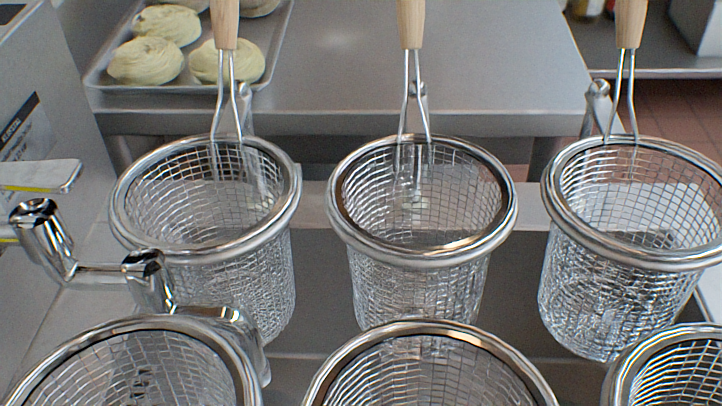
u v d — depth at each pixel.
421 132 0.583
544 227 0.700
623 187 0.744
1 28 0.563
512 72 0.832
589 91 0.620
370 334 0.406
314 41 0.911
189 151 0.947
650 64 2.083
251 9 0.961
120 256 0.680
